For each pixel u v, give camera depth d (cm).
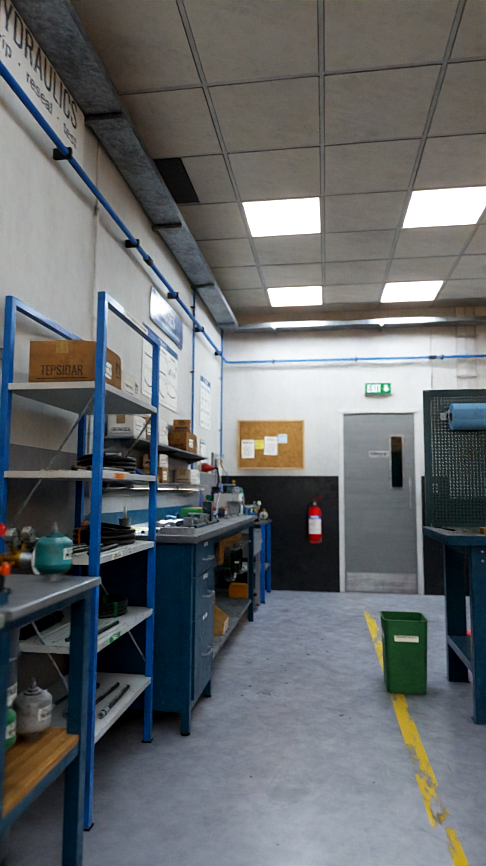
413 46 270.1
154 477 265.3
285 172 377.5
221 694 315.0
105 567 275.0
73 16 229.1
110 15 253.5
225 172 378.0
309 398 664.0
